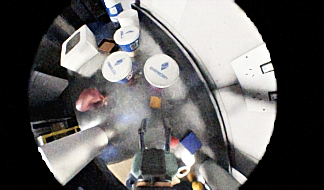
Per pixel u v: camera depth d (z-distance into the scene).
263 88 0.055
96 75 0.292
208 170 0.199
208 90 0.214
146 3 0.210
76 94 0.284
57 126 0.768
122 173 0.239
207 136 0.268
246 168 0.099
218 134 0.227
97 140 0.209
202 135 0.269
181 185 0.242
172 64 0.183
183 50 0.226
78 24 1.435
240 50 0.077
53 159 0.052
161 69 0.182
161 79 0.180
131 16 0.202
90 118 0.275
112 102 0.281
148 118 0.276
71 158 0.091
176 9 0.141
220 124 0.204
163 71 0.181
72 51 0.197
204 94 0.236
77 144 0.131
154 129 0.273
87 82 0.289
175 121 0.275
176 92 0.284
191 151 0.250
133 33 0.194
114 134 0.270
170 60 0.184
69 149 0.100
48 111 1.150
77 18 1.382
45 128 0.608
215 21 0.086
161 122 0.275
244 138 0.122
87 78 0.291
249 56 0.063
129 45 0.217
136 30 0.195
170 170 0.053
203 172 0.213
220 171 0.158
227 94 0.161
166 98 0.282
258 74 0.058
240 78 0.100
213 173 0.170
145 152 0.058
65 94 1.194
